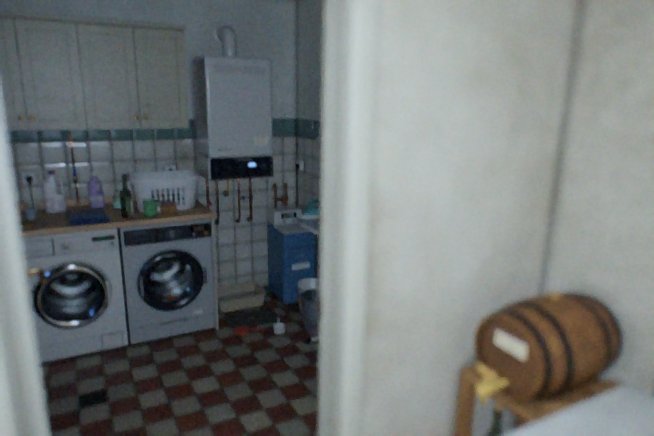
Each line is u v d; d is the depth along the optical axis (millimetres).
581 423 1320
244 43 3841
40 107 3033
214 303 3581
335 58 1336
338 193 1401
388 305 1547
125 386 2905
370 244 1457
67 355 3178
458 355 1761
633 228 1568
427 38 1386
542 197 1780
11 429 1088
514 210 1725
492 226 1690
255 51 3897
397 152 1427
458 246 1634
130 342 3360
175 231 3319
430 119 1457
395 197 1461
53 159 3403
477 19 1454
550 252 1853
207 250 3464
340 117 1346
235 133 3564
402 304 1574
